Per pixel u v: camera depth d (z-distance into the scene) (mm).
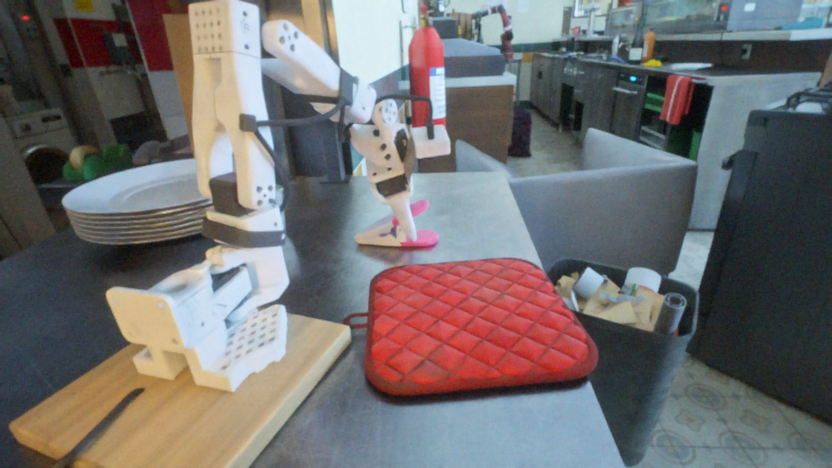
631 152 1645
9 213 2312
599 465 251
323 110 404
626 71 3263
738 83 2172
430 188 742
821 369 1259
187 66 848
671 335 988
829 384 1255
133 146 4065
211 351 298
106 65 3954
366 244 546
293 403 295
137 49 4350
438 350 335
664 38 3247
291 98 784
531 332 349
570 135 5211
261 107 302
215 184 320
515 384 306
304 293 444
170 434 265
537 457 258
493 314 375
